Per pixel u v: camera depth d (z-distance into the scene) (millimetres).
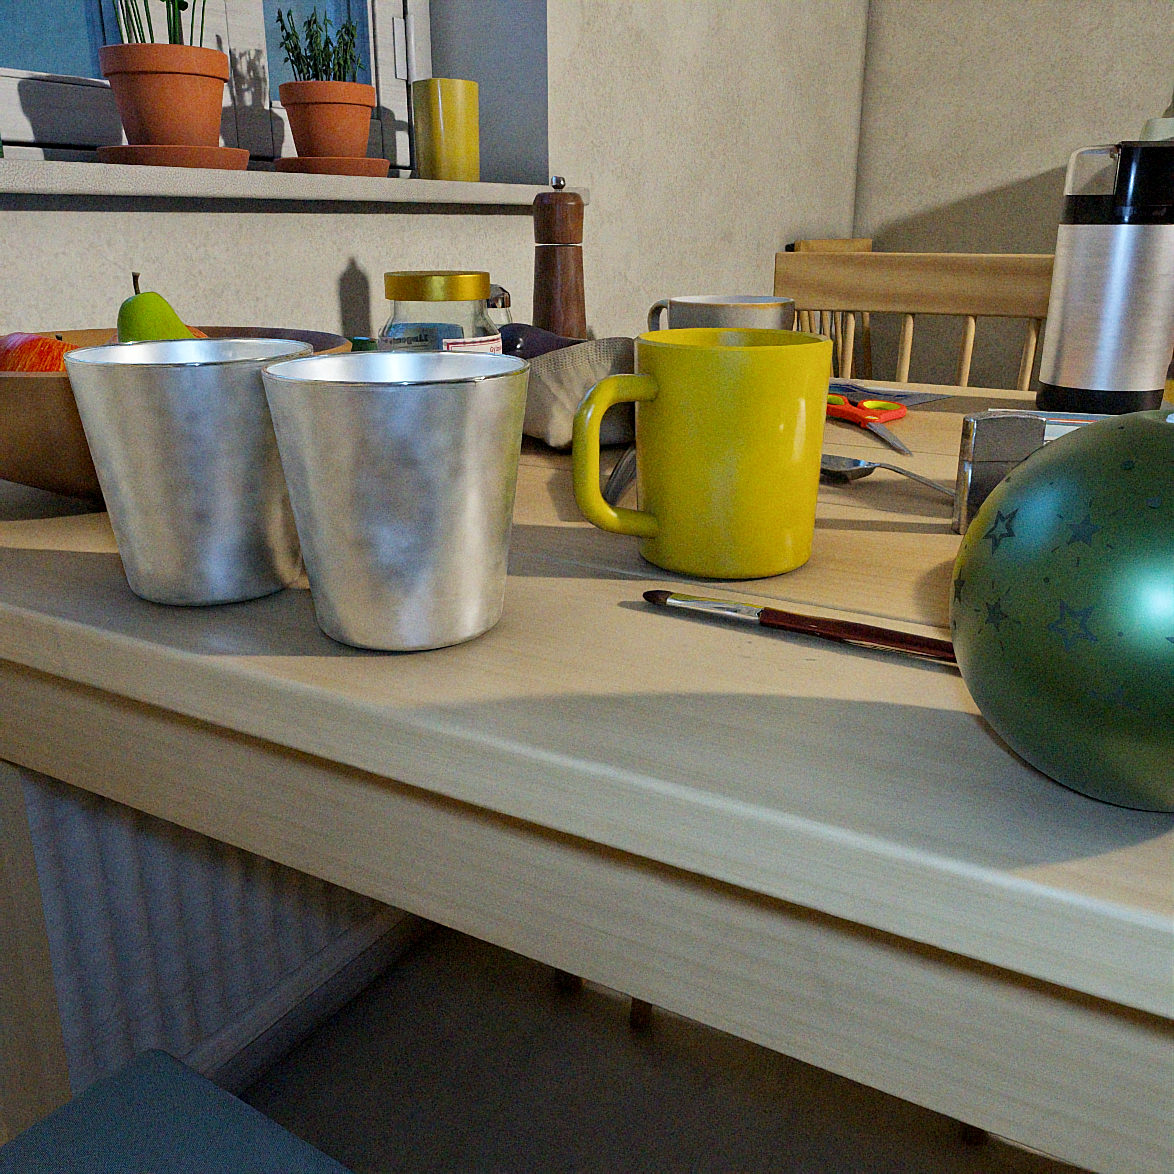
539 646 385
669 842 295
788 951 350
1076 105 2222
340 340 637
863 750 309
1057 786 290
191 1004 975
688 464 440
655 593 423
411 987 1337
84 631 404
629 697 344
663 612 418
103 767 518
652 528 457
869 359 2493
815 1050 356
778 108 2029
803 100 2128
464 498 359
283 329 690
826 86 2222
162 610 421
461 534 364
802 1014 354
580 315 1041
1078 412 822
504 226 1353
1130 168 762
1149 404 813
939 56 2322
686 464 440
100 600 432
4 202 812
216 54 977
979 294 1281
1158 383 812
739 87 1870
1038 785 290
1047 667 250
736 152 1901
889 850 263
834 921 339
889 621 409
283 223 1047
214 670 372
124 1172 527
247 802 470
